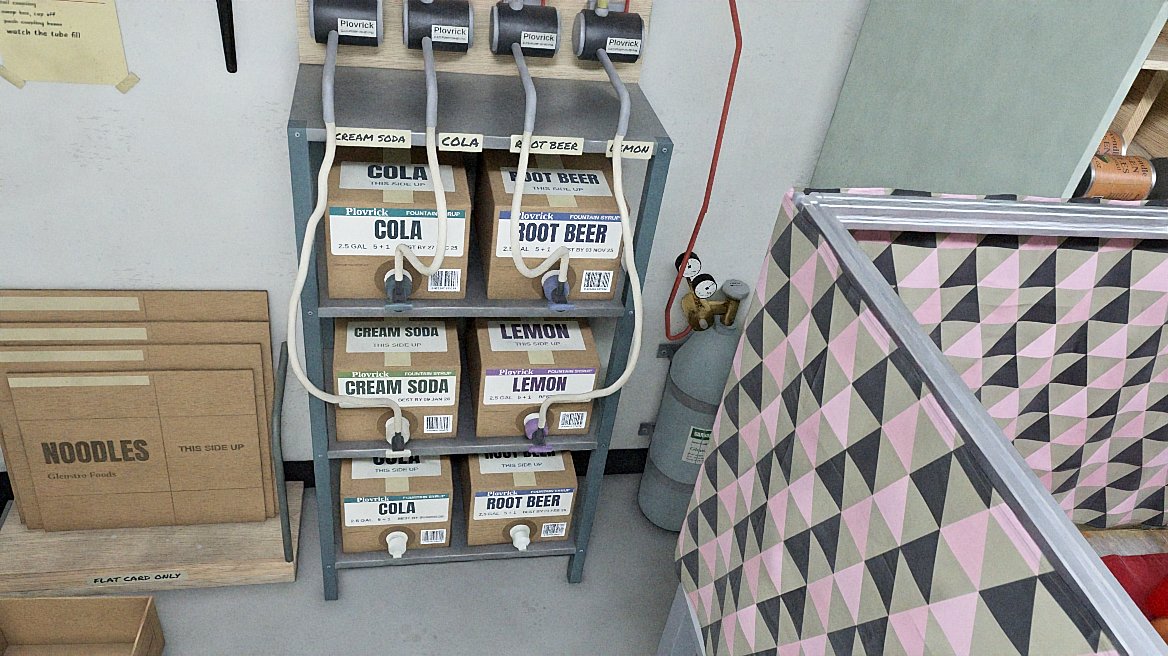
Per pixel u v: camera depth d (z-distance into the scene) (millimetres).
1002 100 1357
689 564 1250
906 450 722
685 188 1924
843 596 824
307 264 1350
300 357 2028
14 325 1809
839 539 835
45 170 1648
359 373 1656
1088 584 551
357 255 1494
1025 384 1226
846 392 815
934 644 679
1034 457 1345
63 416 1910
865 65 1742
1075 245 1083
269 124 1669
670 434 2158
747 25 1714
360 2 1394
